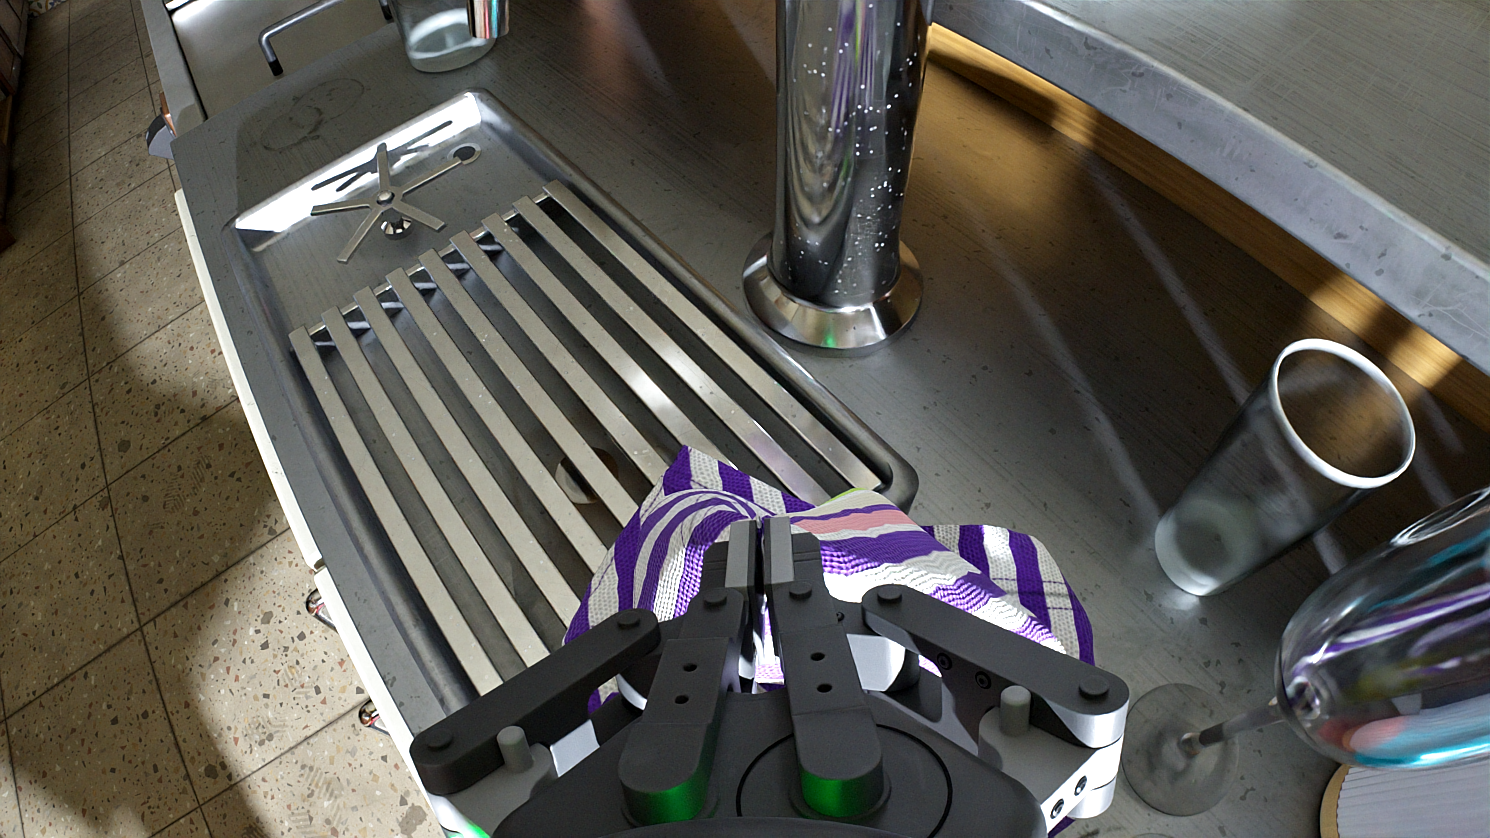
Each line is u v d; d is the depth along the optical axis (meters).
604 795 0.108
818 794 0.096
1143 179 0.469
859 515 0.245
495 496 0.335
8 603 1.297
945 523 0.342
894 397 0.386
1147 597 0.307
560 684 0.138
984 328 0.407
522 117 0.566
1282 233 0.395
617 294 0.401
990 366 0.392
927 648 0.133
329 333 0.405
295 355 0.415
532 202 0.452
